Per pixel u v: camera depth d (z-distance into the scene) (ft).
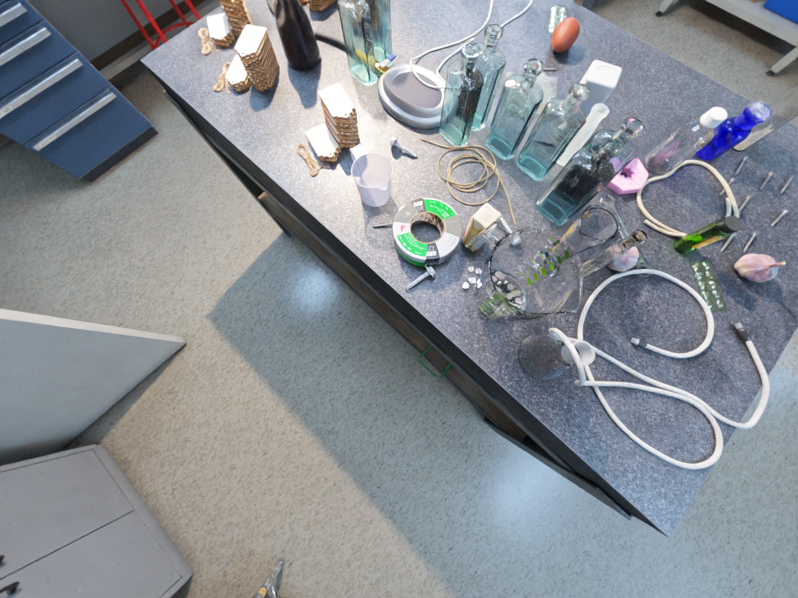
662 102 2.290
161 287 5.309
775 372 4.755
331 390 4.800
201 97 2.381
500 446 4.544
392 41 2.503
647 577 4.086
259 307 5.182
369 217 2.075
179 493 4.452
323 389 4.806
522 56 2.435
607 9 6.903
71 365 3.619
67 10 5.654
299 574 4.164
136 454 4.602
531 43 2.471
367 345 4.978
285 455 4.562
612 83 1.779
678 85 2.330
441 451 4.540
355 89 2.375
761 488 4.339
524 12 2.565
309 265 5.370
